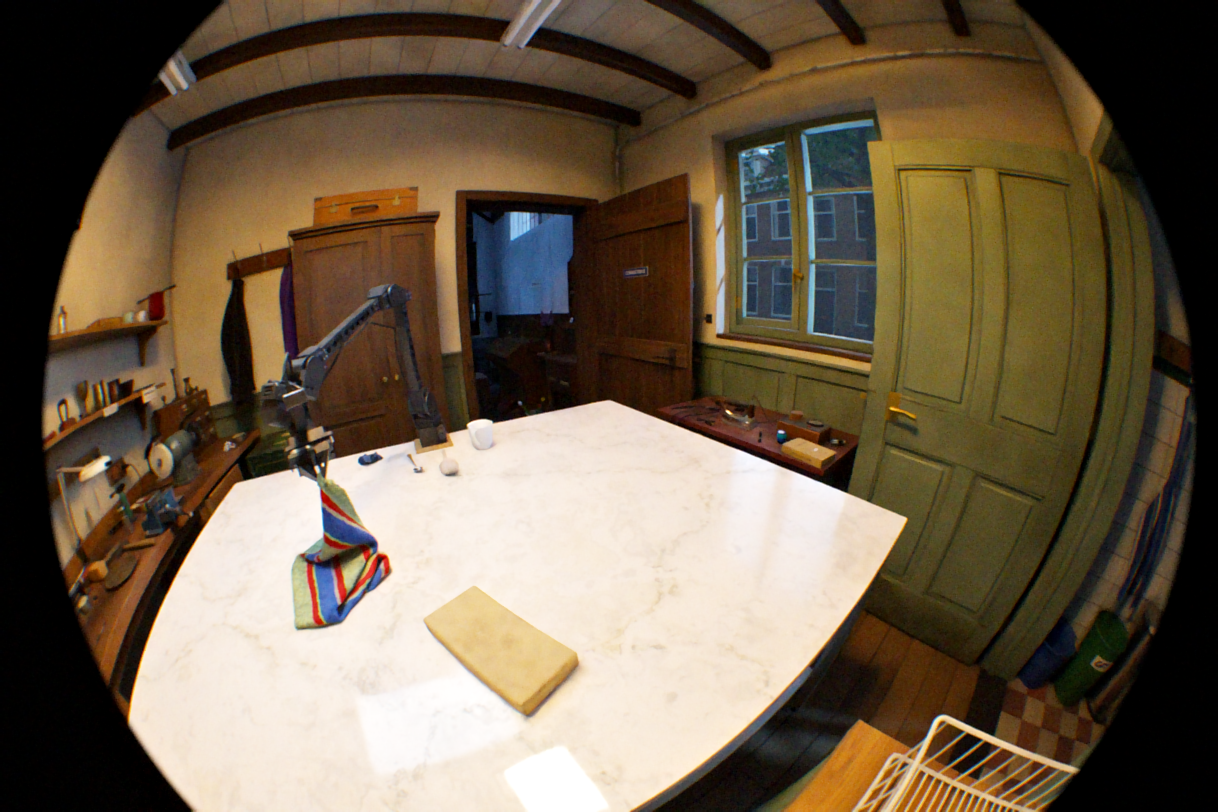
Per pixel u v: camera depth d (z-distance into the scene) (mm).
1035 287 540
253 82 499
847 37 759
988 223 624
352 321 672
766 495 820
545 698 354
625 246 2317
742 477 916
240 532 549
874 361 1186
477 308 5738
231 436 1343
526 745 286
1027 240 511
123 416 462
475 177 1982
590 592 548
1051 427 570
